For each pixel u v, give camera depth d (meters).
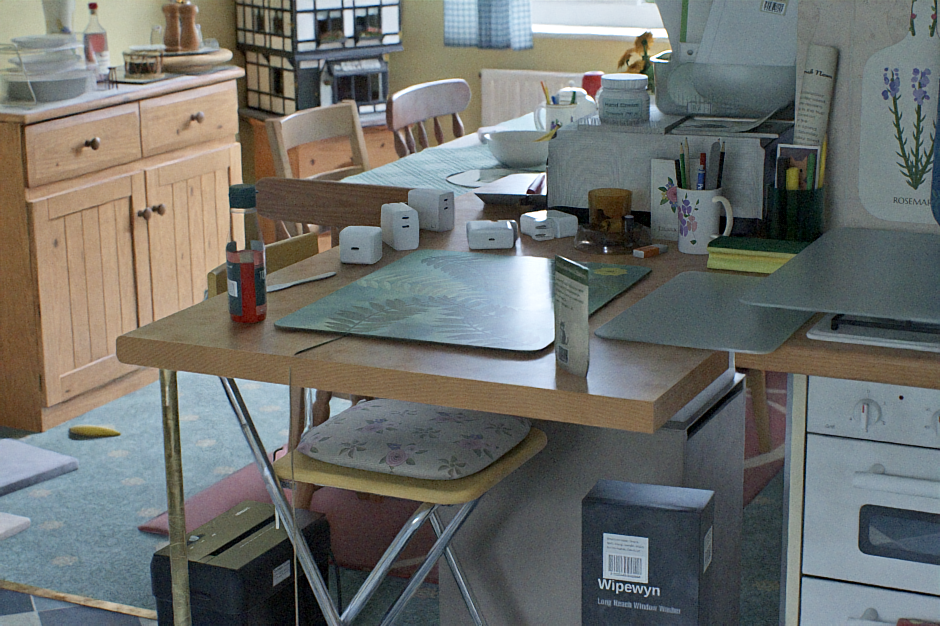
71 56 5.116
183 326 2.561
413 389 2.336
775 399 5.190
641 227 3.107
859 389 2.421
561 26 6.524
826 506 2.480
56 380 5.005
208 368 2.467
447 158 4.679
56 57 5.128
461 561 3.348
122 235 5.219
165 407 2.588
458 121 5.250
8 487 4.534
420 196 3.146
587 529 2.604
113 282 5.204
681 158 2.920
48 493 4.545
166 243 5.415
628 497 2.606
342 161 6.178
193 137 5.471
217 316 2.612
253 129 6.609
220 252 5.676
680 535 2.559
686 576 2.571
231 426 5.044
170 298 5.462
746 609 3.813
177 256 5.473
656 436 3.118
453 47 6.517
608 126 3.078
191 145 5.501
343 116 4.728
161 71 5.407
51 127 4.880
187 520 4.319
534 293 2.689
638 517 2.573
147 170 5.281
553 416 2.258
